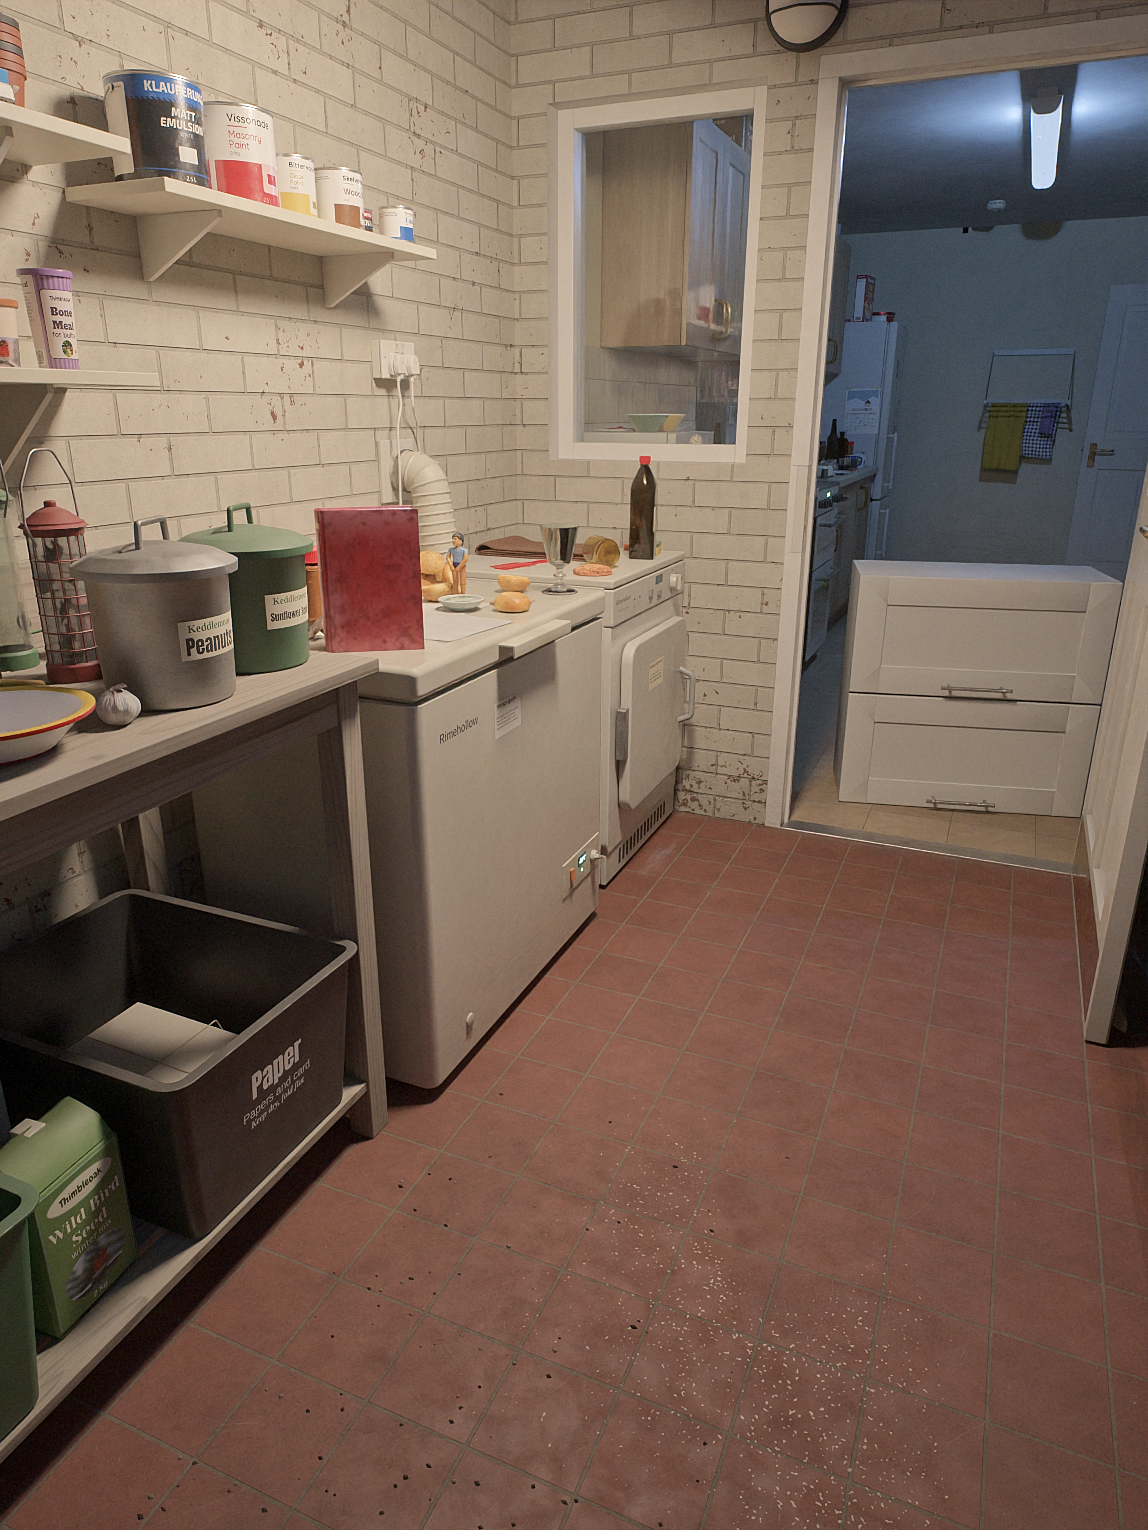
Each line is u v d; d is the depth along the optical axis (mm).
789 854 2978
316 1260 1554
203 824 1919
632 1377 1368
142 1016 1746
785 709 3037
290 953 1705
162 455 1852
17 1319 1136
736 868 2886
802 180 2588
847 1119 1866
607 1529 1182
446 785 1769
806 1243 1588
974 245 6690
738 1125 1850
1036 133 4100
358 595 1705
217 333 1935
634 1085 1959
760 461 2845
